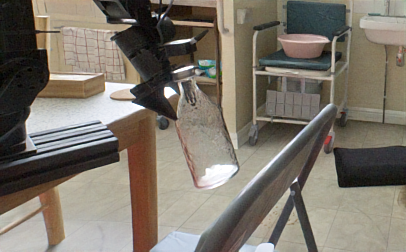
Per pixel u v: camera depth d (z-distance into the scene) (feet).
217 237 1.398
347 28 8.281
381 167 6.824
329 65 7.639
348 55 8.893
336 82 9.554
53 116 2.820
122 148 3.145
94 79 3.257
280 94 7.831
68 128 2.301
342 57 9.408
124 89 3.379
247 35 7.946
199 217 5.647
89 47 7.976
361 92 9.504
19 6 1.963
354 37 9.268
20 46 1.980
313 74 7.584
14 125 1.987
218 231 1.403
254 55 7.695
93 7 7.988
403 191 6.521
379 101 9.477
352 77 9.466
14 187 1.943
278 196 2.387
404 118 9.410
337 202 6.133
